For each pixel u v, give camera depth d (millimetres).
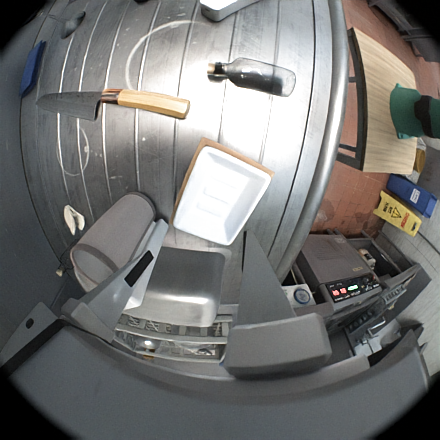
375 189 1199
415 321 521
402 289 687
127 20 81
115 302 66
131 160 202
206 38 122
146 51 123
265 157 212
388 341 639
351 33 121
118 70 131
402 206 946
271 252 298
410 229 848
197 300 214
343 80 133
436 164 548
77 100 131
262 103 174
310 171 219
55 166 184
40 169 176
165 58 134
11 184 126
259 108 177
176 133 189
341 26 75
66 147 173
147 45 118
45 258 247
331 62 128
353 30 107
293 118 183
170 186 226
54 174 191
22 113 96
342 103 153
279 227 269
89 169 199
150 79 147
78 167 194
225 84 160
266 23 106
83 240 116
